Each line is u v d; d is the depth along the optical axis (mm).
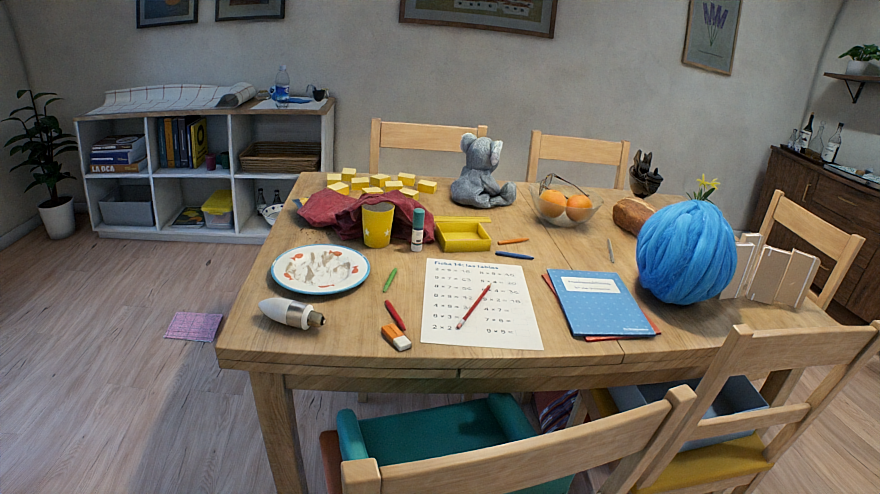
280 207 2741
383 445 804
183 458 1277
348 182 1450
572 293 941
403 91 2682
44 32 2238
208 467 1269
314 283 908
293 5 2397
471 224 1177
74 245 2377
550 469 465
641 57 2669
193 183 2783
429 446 811
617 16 2547
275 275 899
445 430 850
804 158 2565
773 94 2808
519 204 1400
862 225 2079
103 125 2437
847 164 2530
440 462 405
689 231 851
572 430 448
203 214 2694
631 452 516
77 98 2448
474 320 852
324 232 1125
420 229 1053
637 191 1393
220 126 2644
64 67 2347
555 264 1075
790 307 959
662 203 1551
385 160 2859
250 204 2767
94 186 2408
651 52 2656
